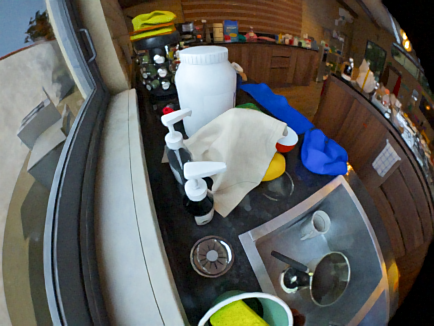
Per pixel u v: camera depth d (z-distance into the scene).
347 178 0.313
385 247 0.136
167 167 0.429
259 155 0.299
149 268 0.167
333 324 0.064
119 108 0.427
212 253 0.258
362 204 0.251
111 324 0.114
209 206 0.262
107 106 0.453
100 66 0.415
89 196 0.226
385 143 0.543
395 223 0.402
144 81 0.690
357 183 0.293
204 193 0.234
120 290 0.148
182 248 0.295
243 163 0.298
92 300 0.118
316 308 0.242
